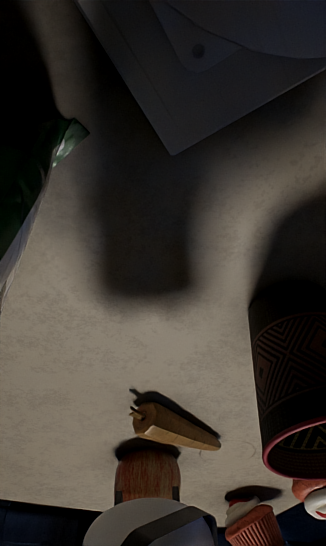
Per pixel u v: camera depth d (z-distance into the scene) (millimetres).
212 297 278
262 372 234
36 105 186
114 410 383
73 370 335
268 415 213
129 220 232
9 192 140
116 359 326
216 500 564
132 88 170
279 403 208
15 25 164
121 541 194
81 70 176
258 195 222
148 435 351
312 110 190
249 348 319
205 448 402
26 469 474
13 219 138
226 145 202
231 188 219
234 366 336
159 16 148
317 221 235
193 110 177
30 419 391
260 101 175
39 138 170
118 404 375
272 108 189
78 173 210
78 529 2730
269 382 223
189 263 256
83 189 217
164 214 229
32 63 174
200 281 267
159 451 437
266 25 90
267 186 218
